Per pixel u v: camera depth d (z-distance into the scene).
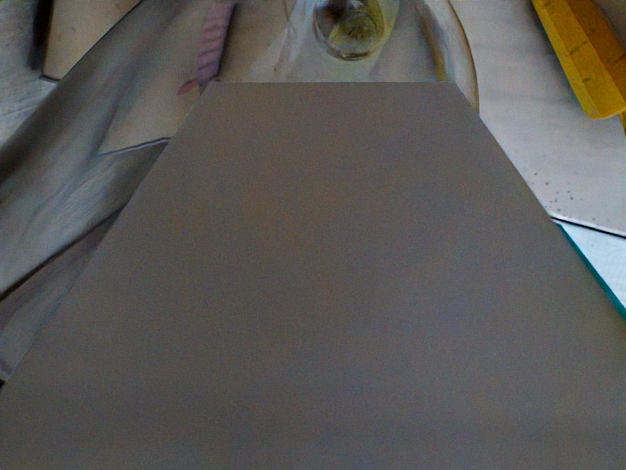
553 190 0.438
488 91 0.424
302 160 0.050
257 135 0.055
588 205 0.439
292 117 0.058
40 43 0.450
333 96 0.062
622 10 0.407
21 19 0.417
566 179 0.435
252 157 0.051
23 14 0.418
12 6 0.402
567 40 0.390
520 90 0.423
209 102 0.061
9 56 0.415
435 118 0.057
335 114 0.058
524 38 0.415
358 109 0.059
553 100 0.423
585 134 0.427
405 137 0.054
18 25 0.415
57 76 0.440
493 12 0.412
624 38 0.411
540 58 0.417
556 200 0.439
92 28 0.430
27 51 0.435
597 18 0.386
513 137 0.431
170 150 0.052
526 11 0.411
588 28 0.386
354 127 0.056
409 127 0.056
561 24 0.389
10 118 0.437
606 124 0.425
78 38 0.432
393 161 0.050
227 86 0.065
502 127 0.429
